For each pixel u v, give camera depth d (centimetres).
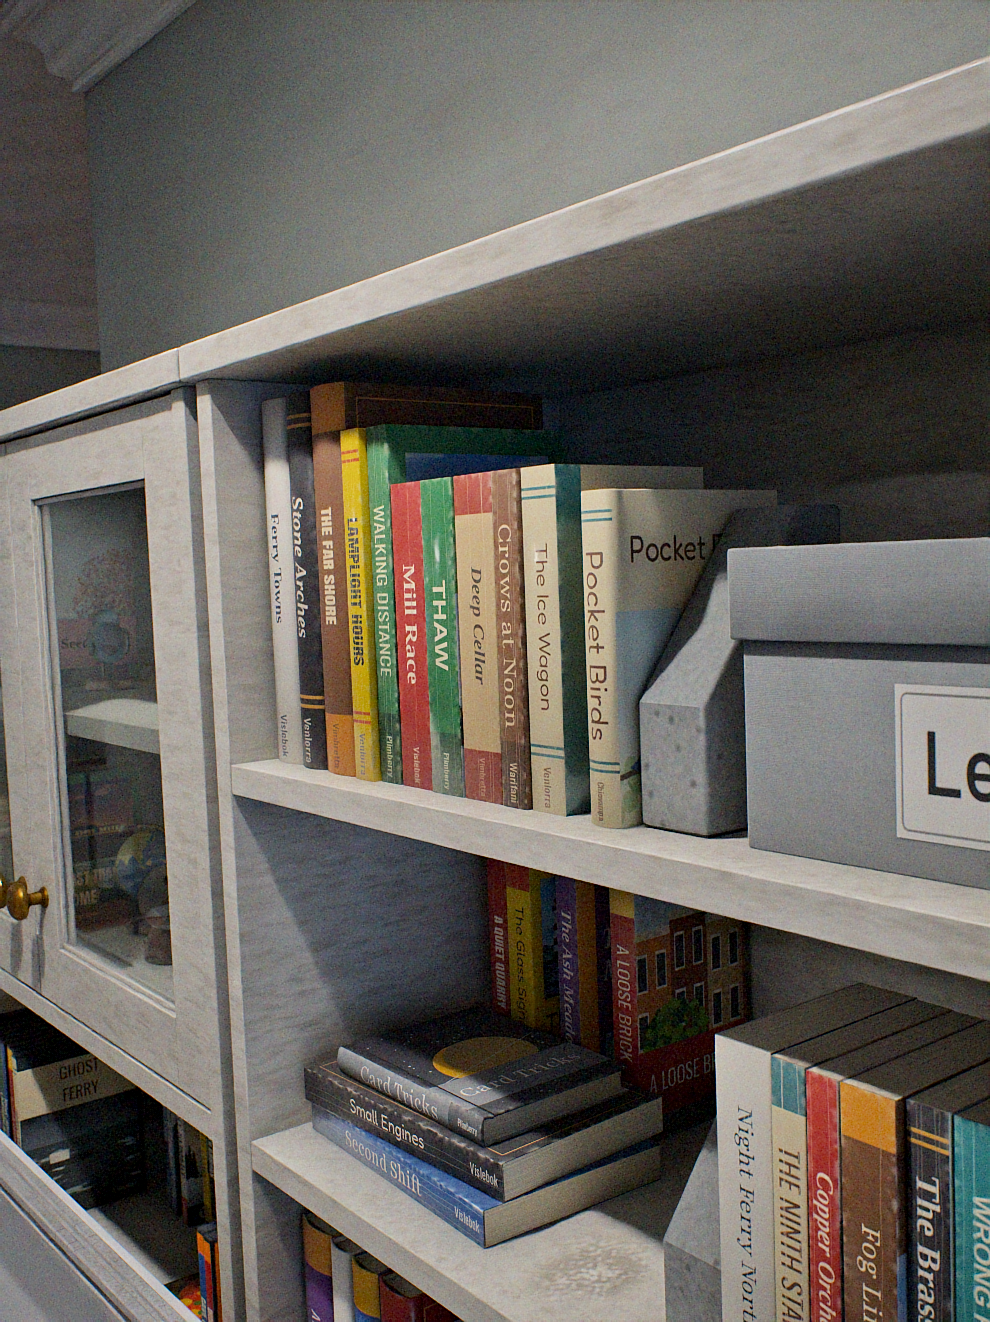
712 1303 61.5
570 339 77.1
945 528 78.7
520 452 82.3
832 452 84.7
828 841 54.2
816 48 86.7
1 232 292.8
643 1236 75.9
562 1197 78.3
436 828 70.0
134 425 97.2
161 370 90.4
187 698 93.5
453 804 70.8
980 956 44.9
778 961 91.5
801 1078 54.8
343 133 131.9
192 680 92.1
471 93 115.4
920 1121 50.7
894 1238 51.5
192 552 90.8
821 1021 60.1
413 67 121.8
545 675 66.6
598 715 62.8
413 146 122.7
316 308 73.9
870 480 82.6
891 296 67.7
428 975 99.4
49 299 364.2
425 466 78.0
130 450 98.1
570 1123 80.6
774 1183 56.5
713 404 92.4
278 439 86.2
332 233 134.9
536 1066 85.1
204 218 156.9
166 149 163.5
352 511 78.7
